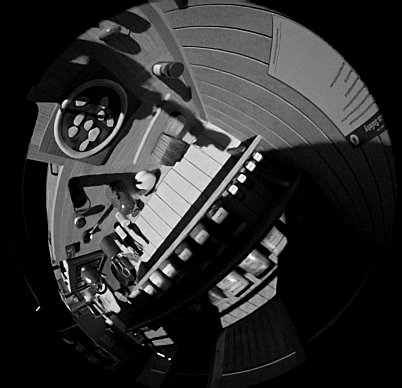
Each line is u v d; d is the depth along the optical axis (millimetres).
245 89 311
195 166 792
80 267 538
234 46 153
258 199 692
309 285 533
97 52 81
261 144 581
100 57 107
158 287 685
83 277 513
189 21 85
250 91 306
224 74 293
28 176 331
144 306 810
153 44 182
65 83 83
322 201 479
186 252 607
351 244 363
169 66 249
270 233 529
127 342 844
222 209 585
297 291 590
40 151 130
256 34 80
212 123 760
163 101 444
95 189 457
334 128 162
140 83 302
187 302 529
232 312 674
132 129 439
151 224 826
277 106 285
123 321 919
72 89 118
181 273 622
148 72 283
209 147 764
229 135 740
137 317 858
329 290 323
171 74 277
